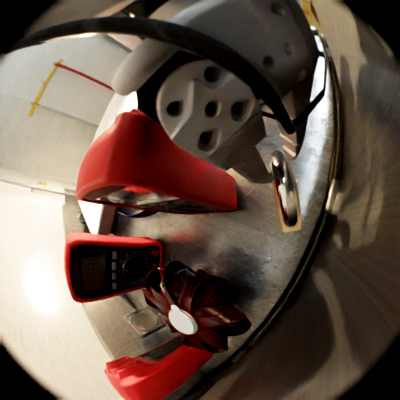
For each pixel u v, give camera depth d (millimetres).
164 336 180
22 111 465
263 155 143
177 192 70
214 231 163
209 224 168
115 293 139
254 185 145
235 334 84
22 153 614
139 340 160
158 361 84
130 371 60
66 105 807
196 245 174
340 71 64
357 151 52
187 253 180
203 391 68
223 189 119
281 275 114
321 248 87
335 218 77
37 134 687
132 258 161
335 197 96
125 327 175
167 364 81
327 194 106
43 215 438
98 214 382
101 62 839
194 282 107
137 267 165
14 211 299
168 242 201
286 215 61
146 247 180
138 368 67
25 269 174
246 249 139
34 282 169
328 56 88
